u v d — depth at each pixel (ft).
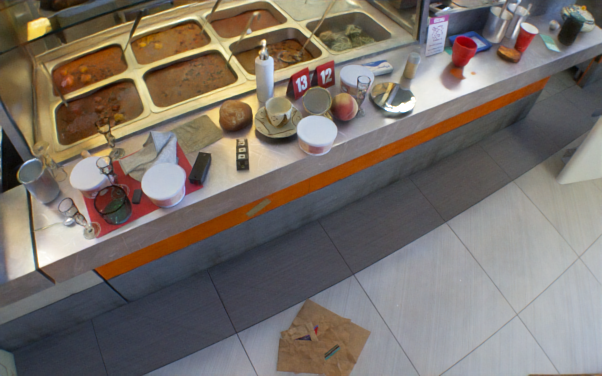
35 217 2.917
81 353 4.788
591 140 5.605
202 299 5.353
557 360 4.677
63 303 4.413
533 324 5.041
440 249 5.840
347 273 5.614
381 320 5.182
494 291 5.389
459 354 4.847
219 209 3.280
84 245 2.780
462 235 5.984
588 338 4.826
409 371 4.741
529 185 6.608
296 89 3.673
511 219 6.161
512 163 6.924
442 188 6.547
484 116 6.401
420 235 5.990
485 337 4.971
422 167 6.714
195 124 3.521
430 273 5.600
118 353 4.830
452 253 5.795
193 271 5.458
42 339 4.858
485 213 6.236
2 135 3.517
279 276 5.584
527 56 4.438
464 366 4.744
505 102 6.458
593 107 8.139
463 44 4.099
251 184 3.226
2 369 4.202
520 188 6.564
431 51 4.190
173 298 5.348
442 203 6.360
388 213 6.237
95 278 4.371
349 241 5.932
